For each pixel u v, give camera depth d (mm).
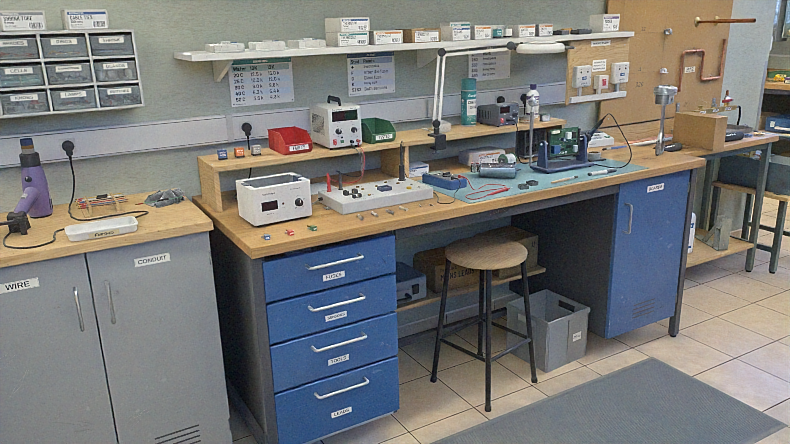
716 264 3952
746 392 2643
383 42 2460
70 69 2005
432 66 2836
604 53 2985
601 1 3229
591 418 2490
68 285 1857
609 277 2776
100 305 1915
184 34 2298
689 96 3686
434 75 2853
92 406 1977
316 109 2432
